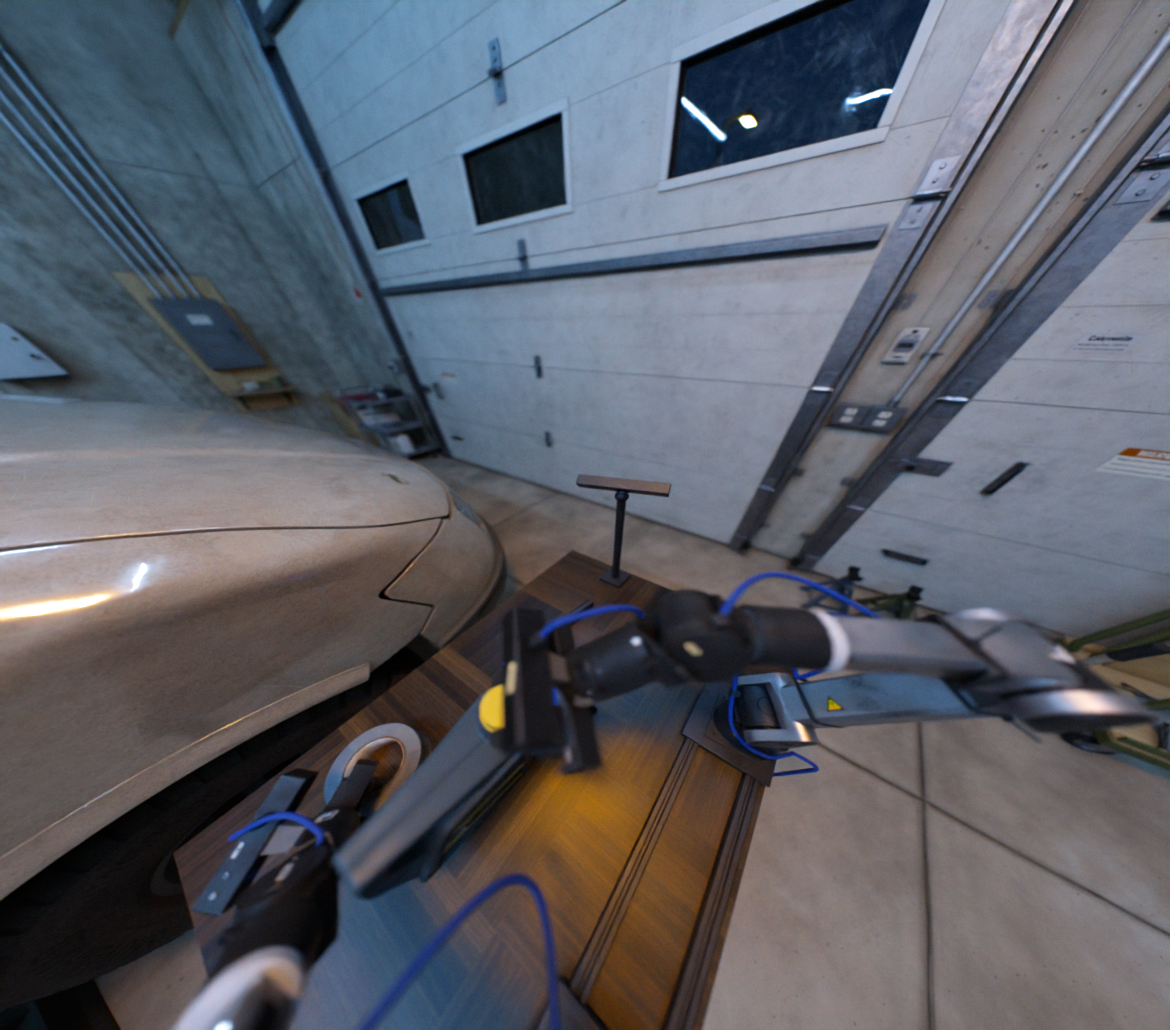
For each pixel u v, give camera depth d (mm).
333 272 2574
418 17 1173
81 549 379
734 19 822
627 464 2058
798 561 1721
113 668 369
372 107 1479
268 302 2749
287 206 2362
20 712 329
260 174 2298
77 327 2157
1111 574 1114
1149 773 1006
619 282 1379
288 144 1979
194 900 376
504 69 1137
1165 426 860
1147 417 867
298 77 1584
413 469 1048
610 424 1921
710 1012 678
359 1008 315
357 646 637
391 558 644
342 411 3189
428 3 1132
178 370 2559
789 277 1077
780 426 1398
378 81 1391
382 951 343
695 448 1705
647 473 2013
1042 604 1287
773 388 1318
